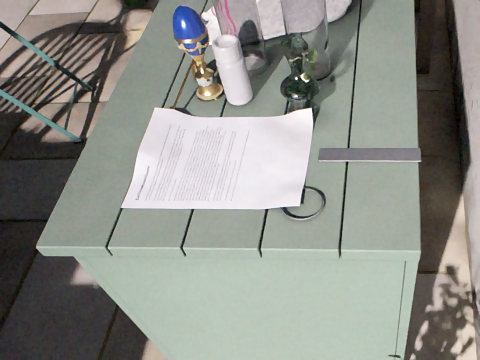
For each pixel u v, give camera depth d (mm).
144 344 1231
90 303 1304
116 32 2017
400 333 832
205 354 961
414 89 760
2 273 1374
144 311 810
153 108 770
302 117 724
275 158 694
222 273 691
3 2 2218
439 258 1321
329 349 905
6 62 1944
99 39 1988
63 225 650
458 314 1229
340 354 923
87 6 2142
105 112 772
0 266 1388
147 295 761
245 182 672
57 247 633
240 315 804
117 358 1215
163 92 791
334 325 817
